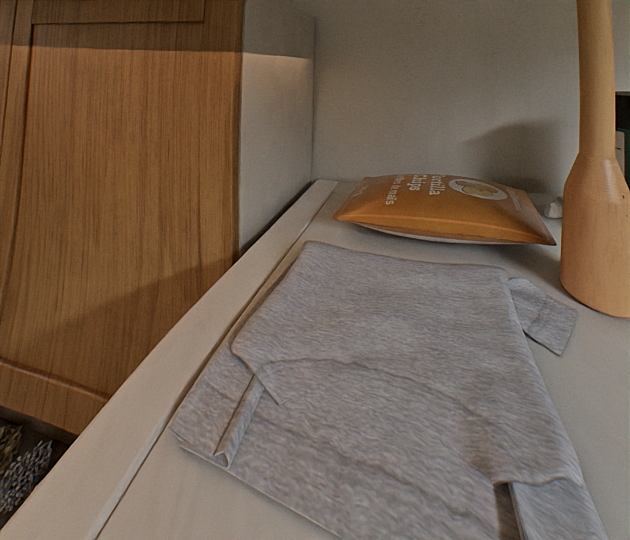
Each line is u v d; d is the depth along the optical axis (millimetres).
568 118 592
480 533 146
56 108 490
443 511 151
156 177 427
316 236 419
